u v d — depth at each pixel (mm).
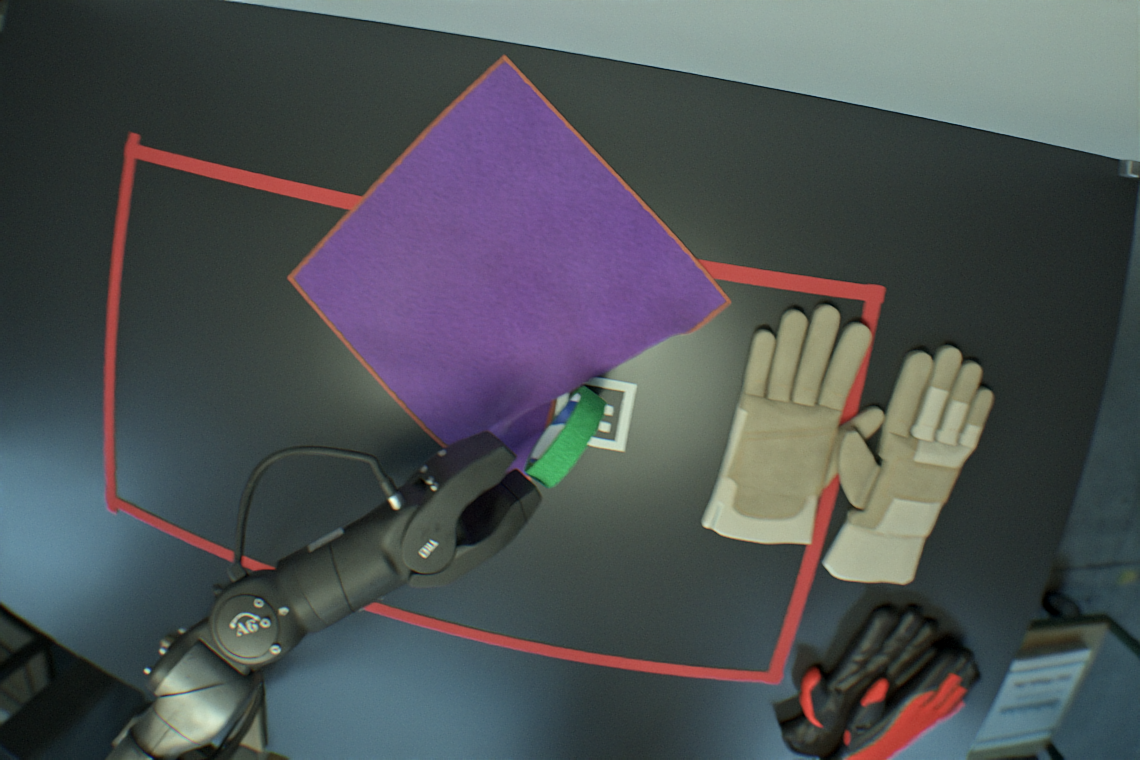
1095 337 544
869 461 510
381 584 362
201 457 537
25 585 518
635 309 547
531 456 496
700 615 526
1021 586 524
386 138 561
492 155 558
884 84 454
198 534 530
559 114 561
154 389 542
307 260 552
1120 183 555
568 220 554
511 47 566
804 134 560
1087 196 555
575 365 534
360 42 568
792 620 525
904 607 525
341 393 544
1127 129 417
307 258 552
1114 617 1244
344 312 548
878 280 550
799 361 540
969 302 548
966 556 528
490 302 549
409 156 558
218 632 294
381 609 526
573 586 529
